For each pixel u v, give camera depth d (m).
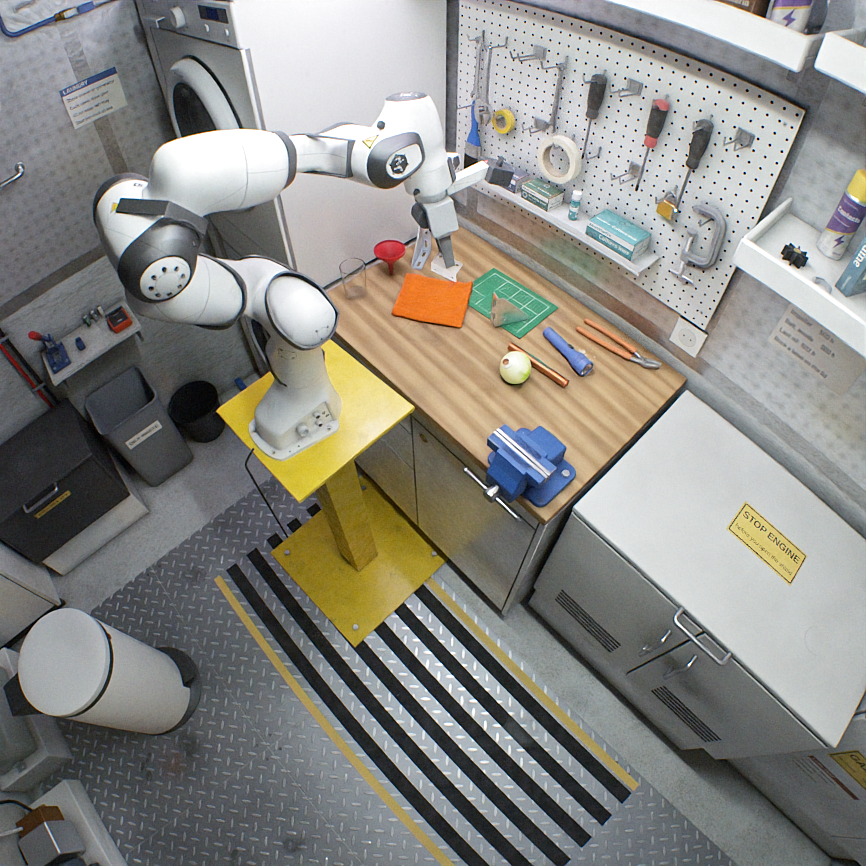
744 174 0.849
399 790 1.538
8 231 1.284
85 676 1.166
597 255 1.279
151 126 1.409
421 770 1.574
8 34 0.905
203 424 2.152
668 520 1.094
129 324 1.658
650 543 1.066
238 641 1.810
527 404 1.258
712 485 1.138
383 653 1.797
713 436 1.212
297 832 1.454
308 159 0.785
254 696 1.703
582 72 0.970
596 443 1.197
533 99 1.113
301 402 1.094
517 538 1.295
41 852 1.138
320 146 0.790
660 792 1.498
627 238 1.087
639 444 1.201
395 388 1.307
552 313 1.429
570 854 1.406
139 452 1.958
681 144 0.913
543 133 1.160
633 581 1.093
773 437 1.176
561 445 1.110
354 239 1.451
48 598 1.699
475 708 1.688
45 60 1.048
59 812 1.304
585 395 1.273
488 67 1.066
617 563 1.104
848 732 0.884
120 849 1.372
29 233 1.340
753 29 0.523
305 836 1.448
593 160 1.105
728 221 0.939
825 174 0.739
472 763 1.585
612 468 1.168
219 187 0.600
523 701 1.696
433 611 1.878
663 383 1.295
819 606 0.967
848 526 1.067
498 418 1.236
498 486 1.071
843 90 0.624
